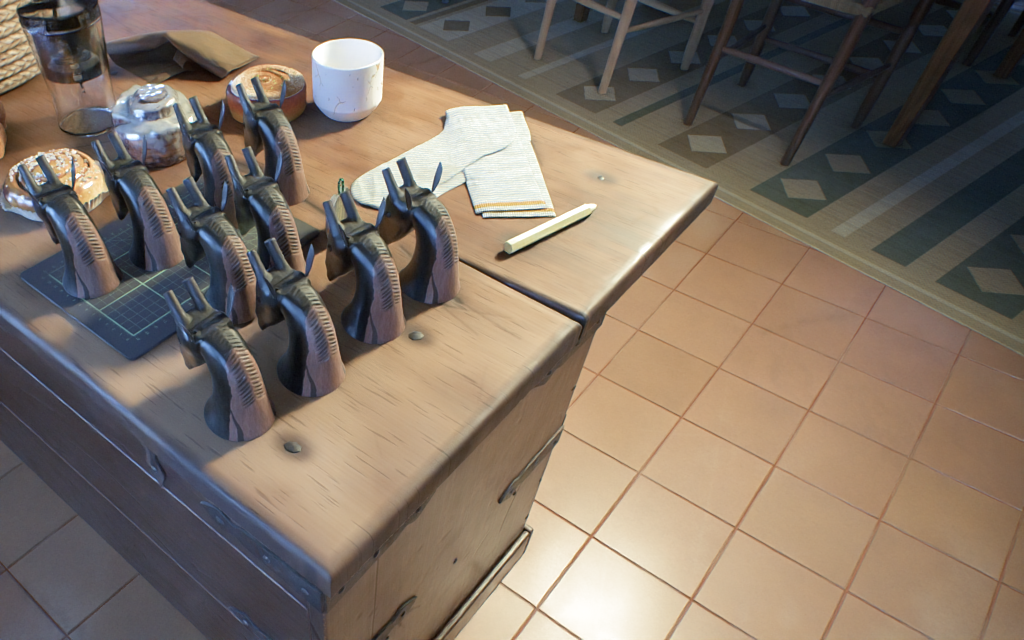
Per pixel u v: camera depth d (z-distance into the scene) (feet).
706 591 4.225
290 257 2.068
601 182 2.478
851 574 4.266
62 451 3.528
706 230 6.503
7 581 4.411
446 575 3.245
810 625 4.071
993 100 7.853
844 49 6.318
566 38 9.214
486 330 2.015
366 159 2.625
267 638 2.837
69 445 3.329
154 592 4.332
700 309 5.820
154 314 2.085
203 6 3.613
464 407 1.832
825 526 4.483
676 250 6.329
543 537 4.495
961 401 5.106
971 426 4.958
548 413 3.116
